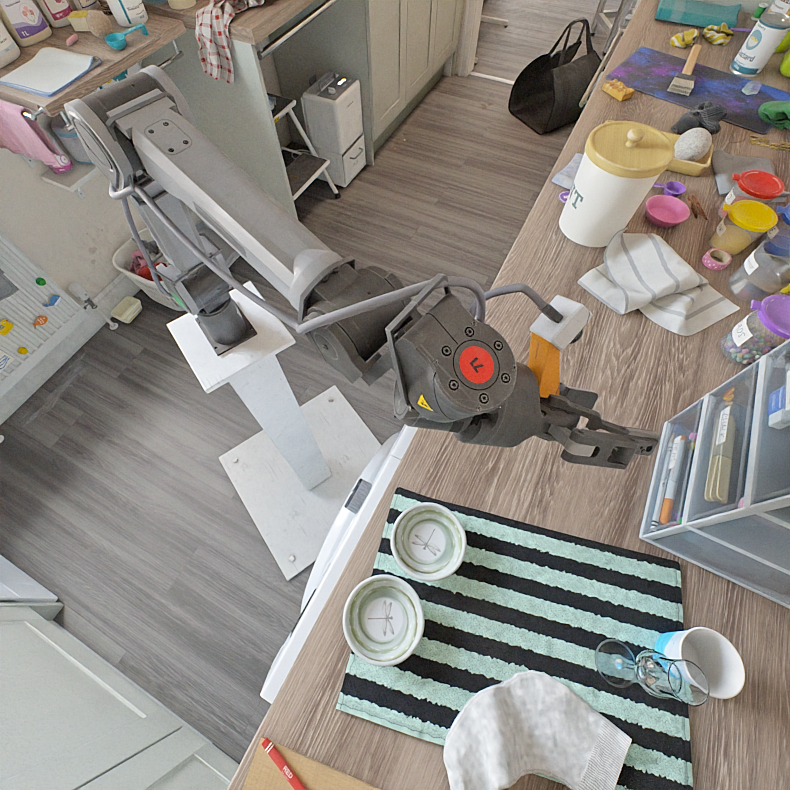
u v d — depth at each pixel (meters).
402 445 0.677
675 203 0.817
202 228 2.114
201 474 1.529
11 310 1.448
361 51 1.894
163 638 1.280
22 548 1.416
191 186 0.317
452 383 0.242
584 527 0.544
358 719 0.453
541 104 2.647
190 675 1.232
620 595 0.501
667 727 0.440
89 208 1.624
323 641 0.489
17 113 1.067
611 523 0.546
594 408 0.626
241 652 1.258
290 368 1.740
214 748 1.136
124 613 1.315
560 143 2.452
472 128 2.542
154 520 1.453
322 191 2.282
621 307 0.714
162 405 1.669
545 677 0.459
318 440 1.569
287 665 0.535
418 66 2.356
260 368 0.790
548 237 0.801
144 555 1.397
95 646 1.273
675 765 0.426
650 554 0.526
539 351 0.333
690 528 0.447
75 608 1.325
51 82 1.114
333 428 1.591
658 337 0.685
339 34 1.880
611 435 0.308
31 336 1.541
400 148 2.457
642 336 0.686
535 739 0.433
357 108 2.045
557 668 0.467
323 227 2.143
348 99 1.947
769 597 0.492
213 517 1.454
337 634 0.492
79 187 1.533
